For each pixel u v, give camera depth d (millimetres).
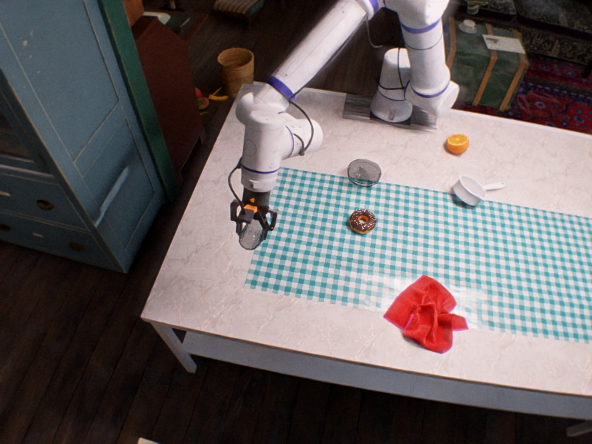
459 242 1538
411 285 1423
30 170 1546
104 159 1777
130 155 1987
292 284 1430
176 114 2361
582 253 1510
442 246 1525
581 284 1431
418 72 1465
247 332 1326
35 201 1749
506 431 1777
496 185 1686
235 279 1439
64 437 1734
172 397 1868
